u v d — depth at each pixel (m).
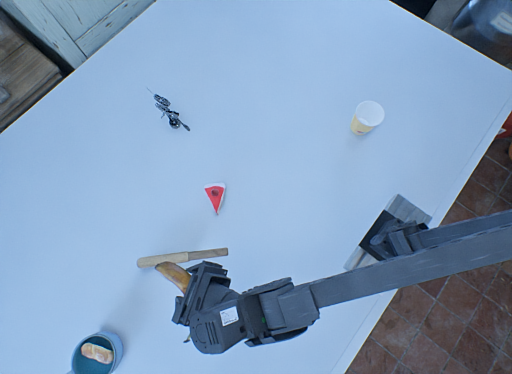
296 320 0.378
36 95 1.070
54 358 0.771
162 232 0.866
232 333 0.386
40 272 0.835
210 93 1.004
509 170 1.815
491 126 0.967
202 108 0.988
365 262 0.800
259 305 0.432
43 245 0.857
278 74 1.026
